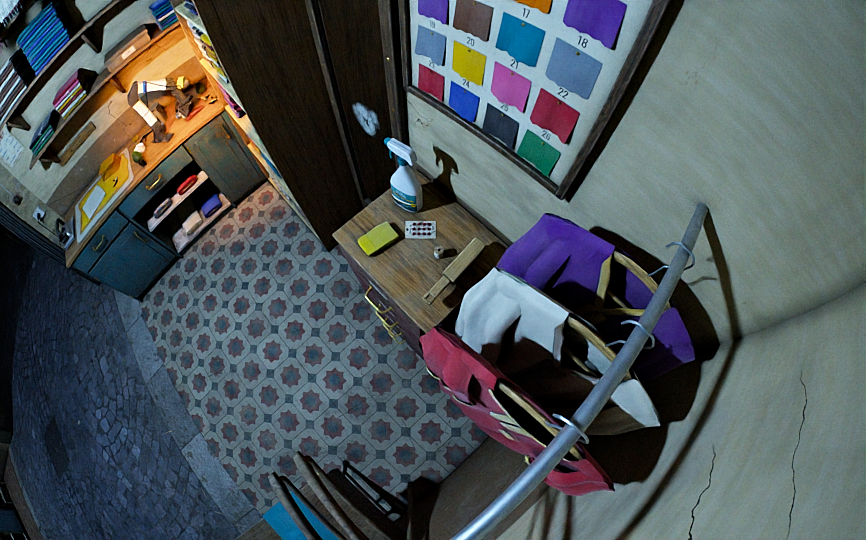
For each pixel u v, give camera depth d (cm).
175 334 183.1
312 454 160.7
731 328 47.8
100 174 138.3
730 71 23.9
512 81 53.8
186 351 179.2
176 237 202.7
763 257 34.5
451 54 59.5
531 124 58.7
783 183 25.7
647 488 40.5
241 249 209.5
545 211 75.8
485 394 48.5
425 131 90.5
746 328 44.1
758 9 14.7
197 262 204.8
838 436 11.0
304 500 39.6
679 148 38.3
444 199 106.6
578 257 56.4
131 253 158.6
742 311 43.4
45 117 77.5
